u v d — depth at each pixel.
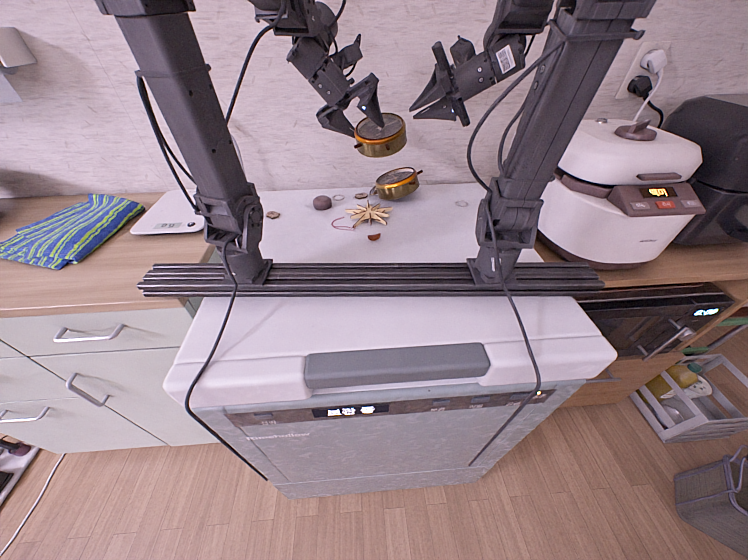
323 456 0.654
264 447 0.581
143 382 0.731
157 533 0.935
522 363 0.407
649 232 0.569
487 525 0.943
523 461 1.076
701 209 0.547
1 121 0.706
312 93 0.713
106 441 0.985
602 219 0.577
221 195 0.382
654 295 0.757
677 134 0.676
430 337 0.434
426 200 0.745
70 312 0.531
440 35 0.653
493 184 0.413
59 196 0.829
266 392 0.406
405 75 0.701
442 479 0.924
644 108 0.794
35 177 0.804
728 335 1.115
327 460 0.679
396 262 0.563
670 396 1.147
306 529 0.939
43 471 1.064
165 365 0.685
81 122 0.720
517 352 0.414
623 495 0.999
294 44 0.499
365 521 0.953
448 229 0.646
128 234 0.685
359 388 0.462
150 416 0.873
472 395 0.475
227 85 0.689
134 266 0.598
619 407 1.219
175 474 1.054
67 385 0.659
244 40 0.634
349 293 0.488
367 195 0.762
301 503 0.989
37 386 0.708
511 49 0.456
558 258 0.701
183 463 1.079
